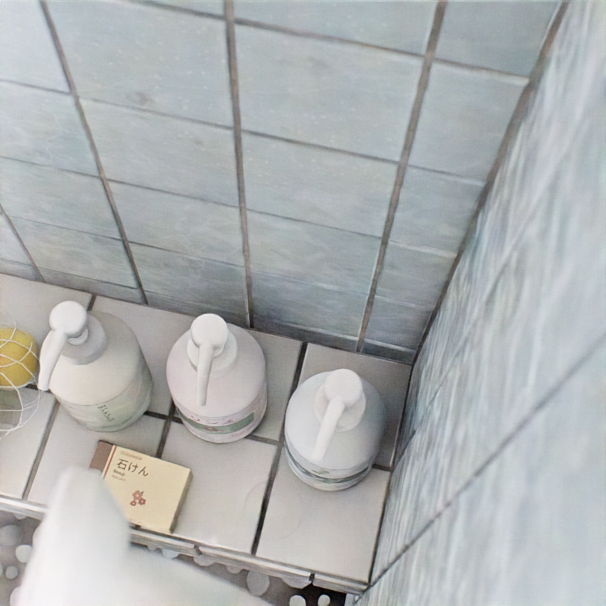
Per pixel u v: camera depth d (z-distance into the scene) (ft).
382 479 2.893
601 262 0.855
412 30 1.573
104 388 2.610
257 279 2.699
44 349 2.652
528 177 1.434
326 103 1.821
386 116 1.815
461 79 1.659
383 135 1.877
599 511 0.687
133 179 2.302
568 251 1.012
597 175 0.954
